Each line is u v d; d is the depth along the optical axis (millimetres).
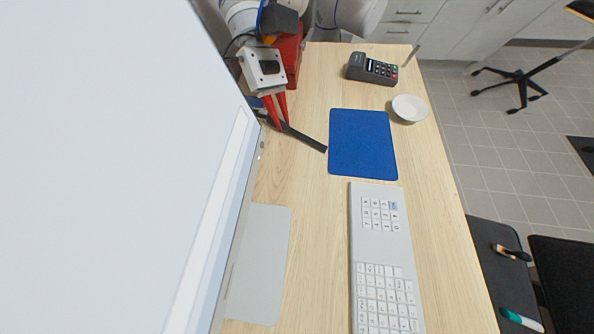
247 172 207
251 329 240
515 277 448
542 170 1013
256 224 293
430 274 256
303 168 345
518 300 430
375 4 478
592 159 1021
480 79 1368
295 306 249
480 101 1269
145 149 74
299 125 394
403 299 234
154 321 88
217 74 123
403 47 500
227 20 243
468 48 1175
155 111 77
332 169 337
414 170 330
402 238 270
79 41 50
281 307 249
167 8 78
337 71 469
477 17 988
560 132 1118
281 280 256
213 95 121
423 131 368
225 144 145
